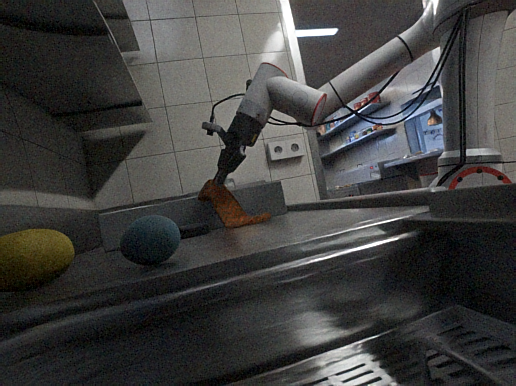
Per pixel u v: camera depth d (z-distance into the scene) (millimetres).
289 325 309
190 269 289
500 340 298
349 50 3677
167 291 283
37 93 829
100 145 1243
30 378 256
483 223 237
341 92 770
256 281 265
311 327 314
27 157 781
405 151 3712
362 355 311
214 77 1368
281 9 1460
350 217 447
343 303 324
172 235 346
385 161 3754
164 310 246
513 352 282
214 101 1363
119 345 271
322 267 280
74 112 987
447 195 318
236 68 1393
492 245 321
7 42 643
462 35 543
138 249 333
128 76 837
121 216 771
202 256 350
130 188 1263
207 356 289
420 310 346
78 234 952
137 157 1275
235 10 1405
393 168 3776
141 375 274
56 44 628
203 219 818
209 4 1377
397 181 3758
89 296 267
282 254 311
